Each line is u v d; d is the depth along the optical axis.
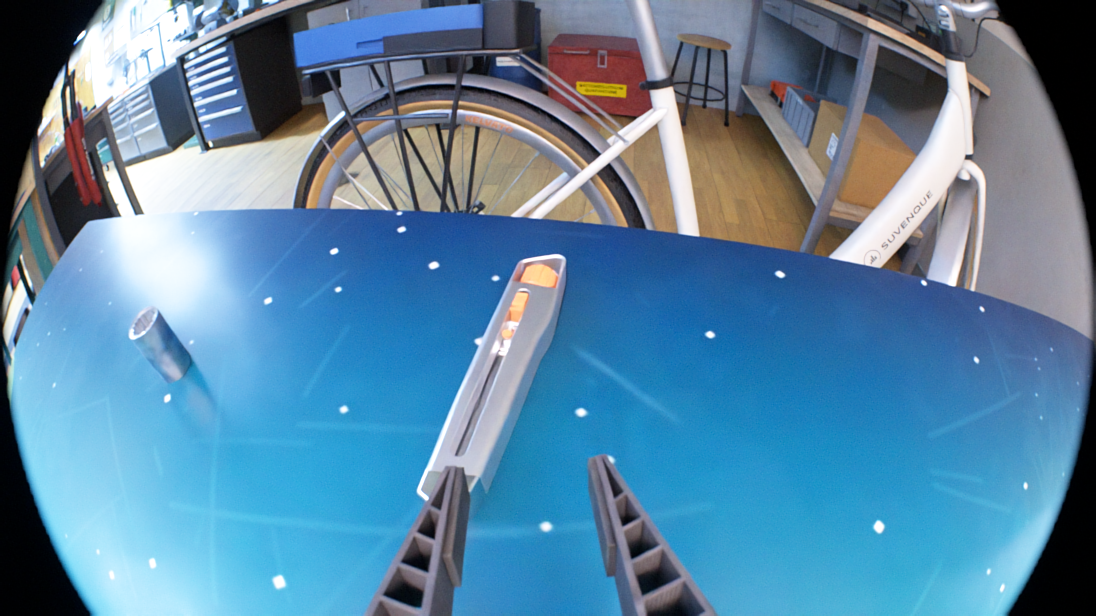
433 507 0.096
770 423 0.210
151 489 0.170
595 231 0.323
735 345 0.247
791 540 0.166
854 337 0.248
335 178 0.734
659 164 1.872
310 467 0.195
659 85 0.551
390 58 0.536
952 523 0.150
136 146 2.550
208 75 1.941
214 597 0.137
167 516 0.162
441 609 0.074
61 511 0.125
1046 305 0.562
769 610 0.144
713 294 0.277
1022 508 0.131
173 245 0.341
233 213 0.370
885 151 1.124
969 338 0.242
